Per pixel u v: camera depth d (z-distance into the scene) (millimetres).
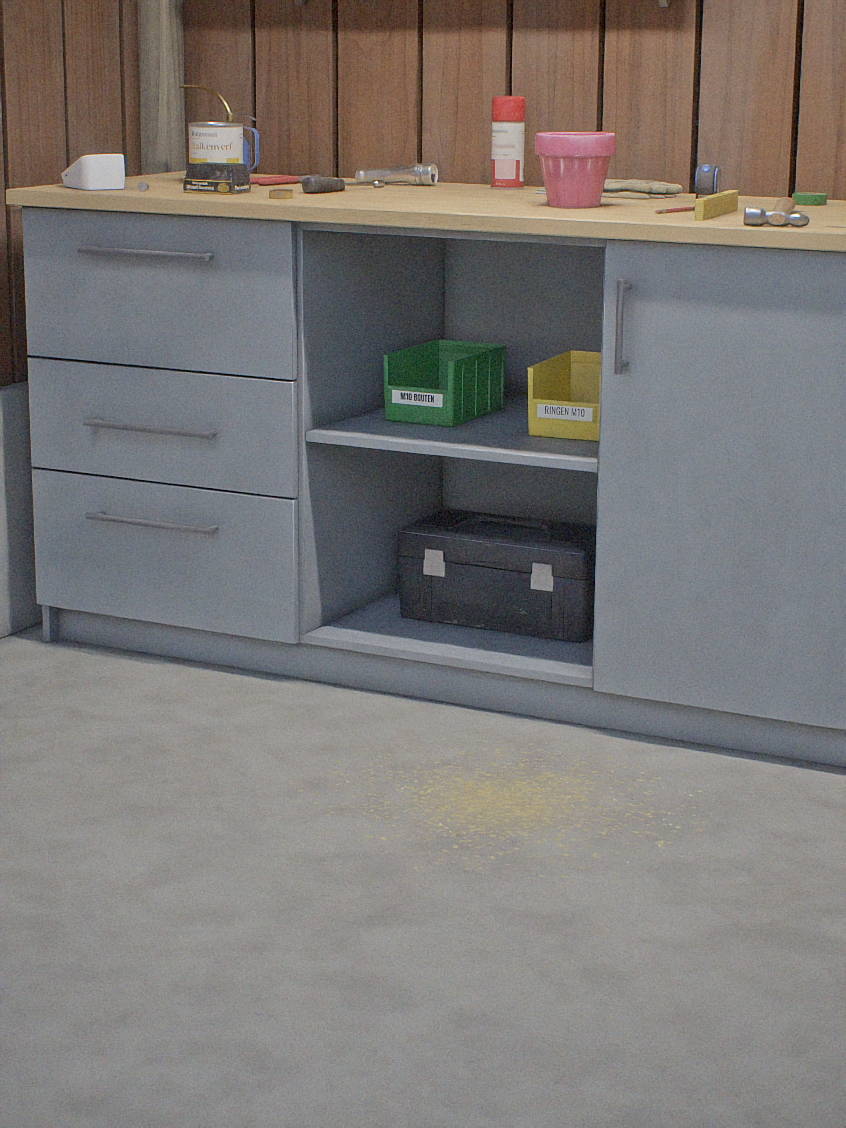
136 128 4596
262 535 3994
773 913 3021
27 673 4100
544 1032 2660
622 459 3628
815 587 3520
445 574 4068
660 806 3430
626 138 4185
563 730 3795
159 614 4142
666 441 3585
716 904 3050
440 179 4386
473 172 4349
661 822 3362
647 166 4178
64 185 4176
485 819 3363
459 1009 2720
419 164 4221
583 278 4233
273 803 3430
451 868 3172
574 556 3939
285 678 4082
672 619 3650
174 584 4110
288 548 3974
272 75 4512
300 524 3974
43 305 4110
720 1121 2447
